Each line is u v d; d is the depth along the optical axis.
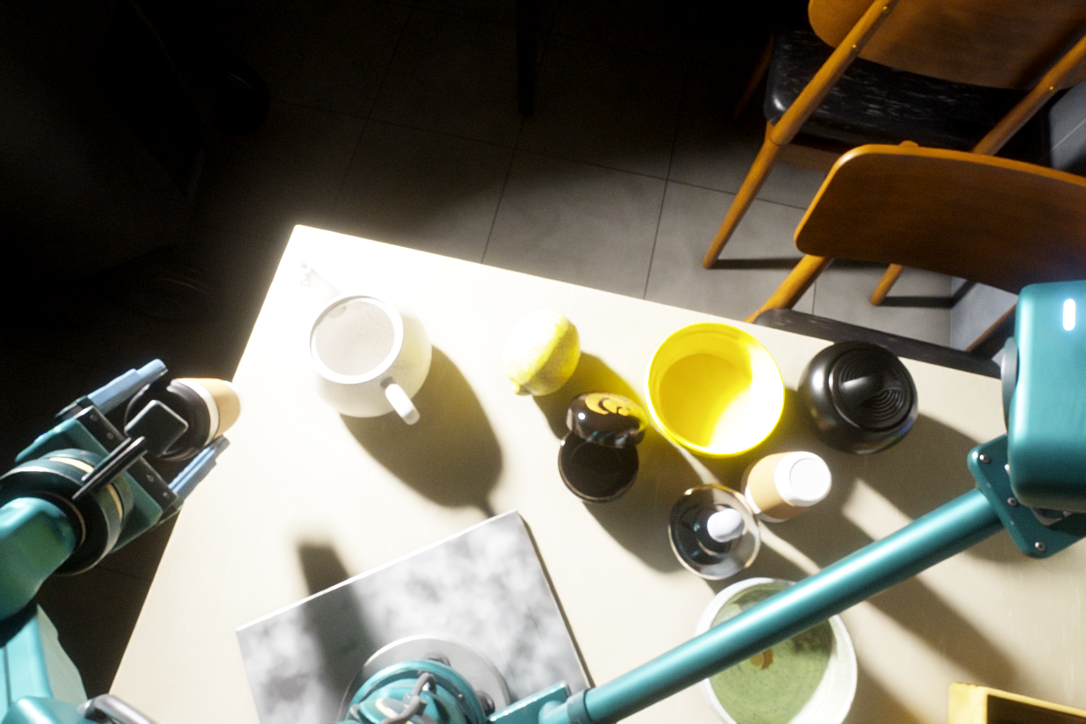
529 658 0.615
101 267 1.224
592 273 1.589
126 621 1.315
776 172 1.695
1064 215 0.779
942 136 1.190
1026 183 0.758
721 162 1.702
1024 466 0.242
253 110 1.608
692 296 1.573
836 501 0.679
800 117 1.157
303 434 0.693
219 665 0.618
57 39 0.963
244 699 0.609
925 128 1.191
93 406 0.425
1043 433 0.239
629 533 0.665
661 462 0.689
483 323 0.738
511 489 0.678
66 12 0.977
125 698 0.607
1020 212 0.794
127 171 1.160
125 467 0.374
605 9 1.868
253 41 1.811
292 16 1.842
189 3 1.854
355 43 1.813
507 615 0.627
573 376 0.719
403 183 1.665
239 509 0.666
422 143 1.706
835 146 1.254
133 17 1.179
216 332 1.523
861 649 0.632
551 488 0.679
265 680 0.605
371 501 0.671
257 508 0.667
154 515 0.420
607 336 0.735
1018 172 0.748
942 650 0.633
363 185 1.661
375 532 0.661
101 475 0.356
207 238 1.604
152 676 0.614
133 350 1.506
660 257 1.607
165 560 0.649
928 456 0.696
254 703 0.599
